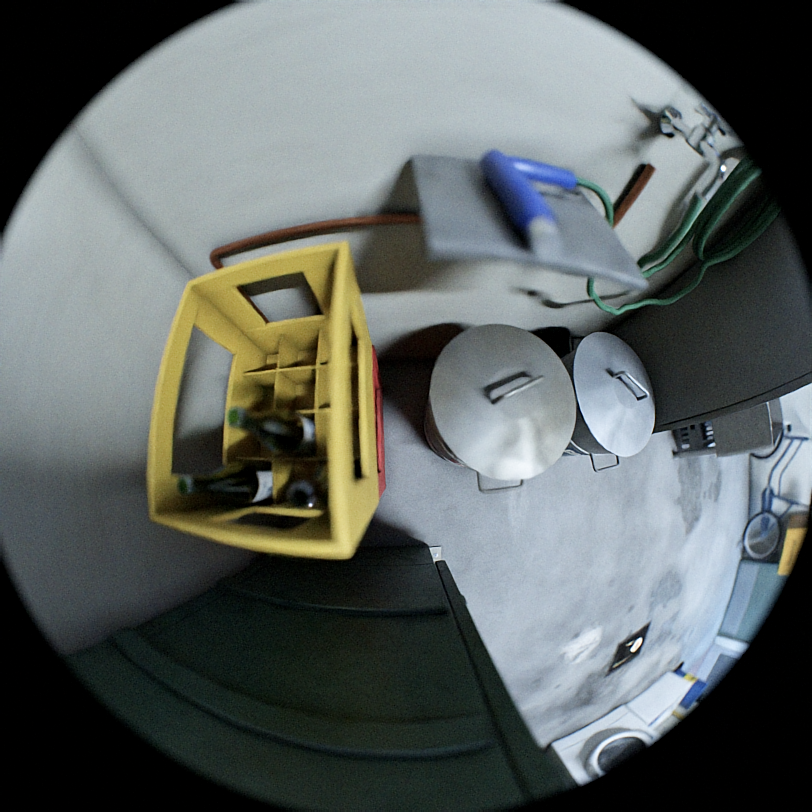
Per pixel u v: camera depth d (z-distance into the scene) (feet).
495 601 2.027
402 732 0.249
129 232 0.550
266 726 0.188
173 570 0.795
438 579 1.440
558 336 2.206
